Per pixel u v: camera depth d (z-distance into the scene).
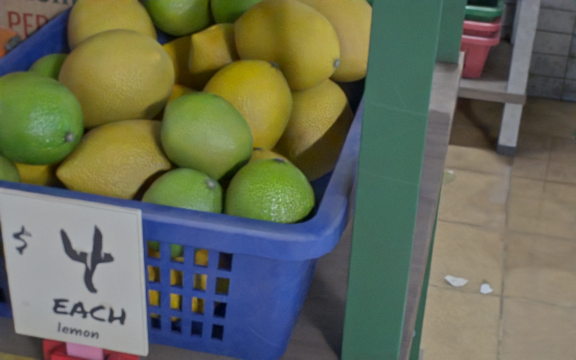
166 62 0.588
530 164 1.902
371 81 0.477
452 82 0.927
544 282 1.548
